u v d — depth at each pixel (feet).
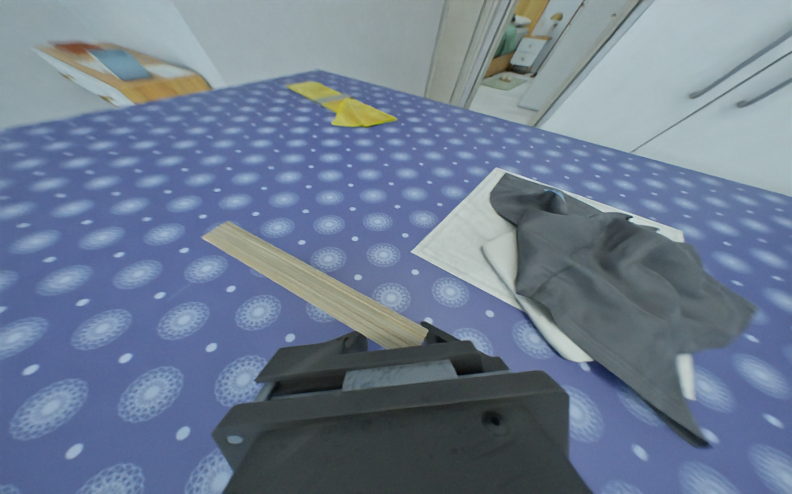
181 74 2.466
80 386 0.510
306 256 0.779
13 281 0.661
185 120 1.397
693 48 1.237
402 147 1.330
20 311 0.607
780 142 1.340
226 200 0.942
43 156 1.069
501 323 0.662
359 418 0.176
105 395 0.502
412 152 1.298
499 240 0.828
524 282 0.683
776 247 0.947
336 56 3.162
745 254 0.909
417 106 1.785
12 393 0.495
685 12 1.162
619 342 0.557
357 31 3.134
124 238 0.785
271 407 0.190
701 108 1.406
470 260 0.805
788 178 1.442
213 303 0.652
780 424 0.539
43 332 0.577
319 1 2.538
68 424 0.467
